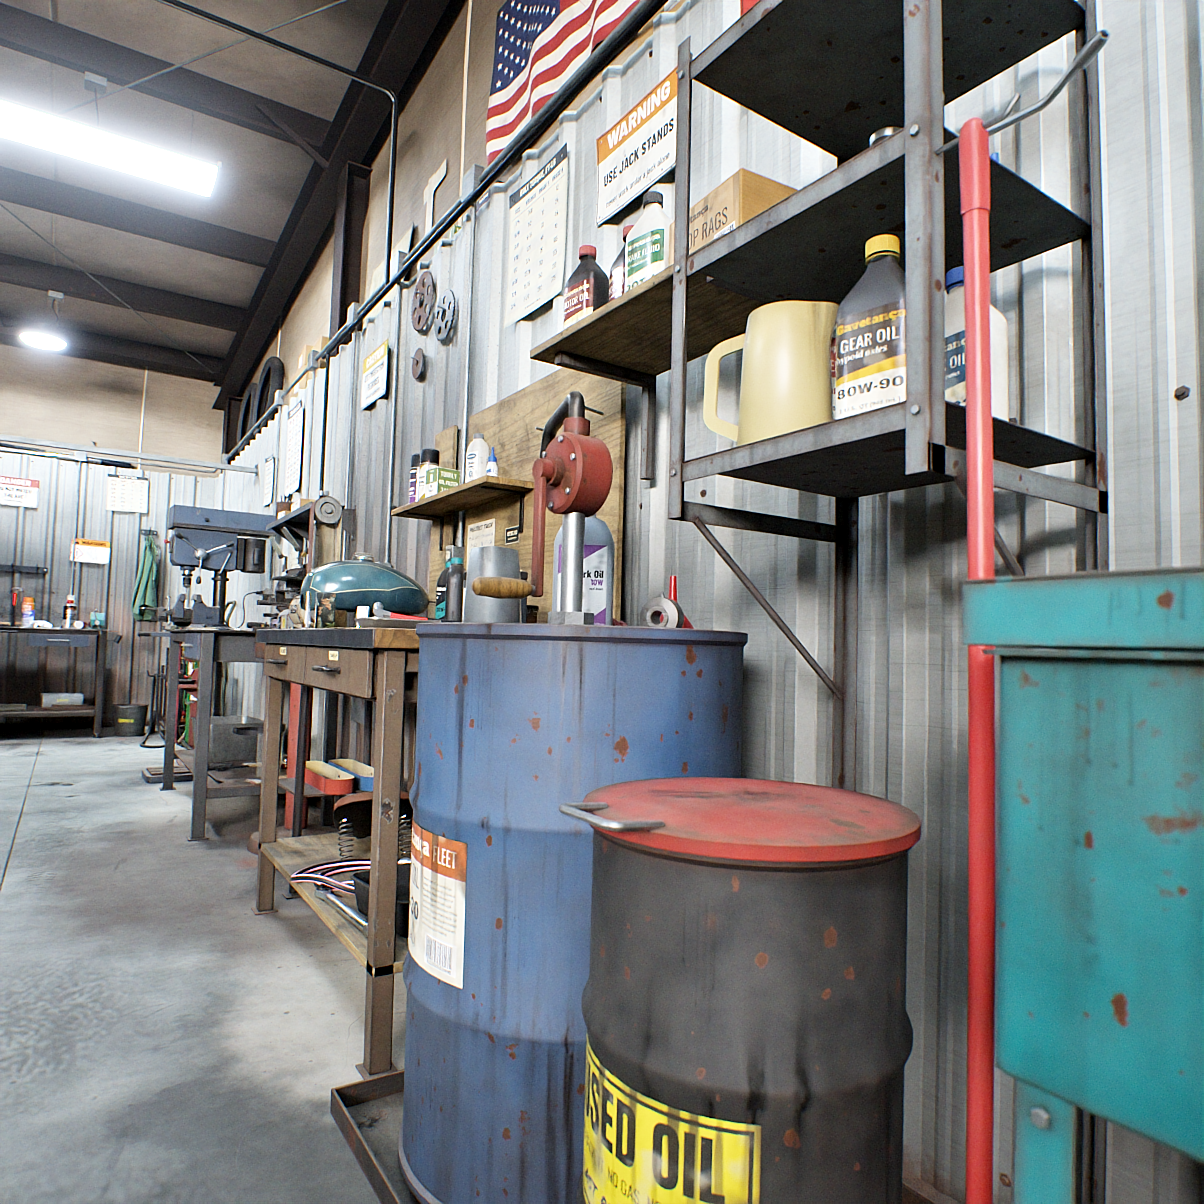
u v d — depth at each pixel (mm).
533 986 1116
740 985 748
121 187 5292
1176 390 995
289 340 6099
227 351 7774
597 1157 839
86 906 2504
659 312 1485
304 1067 1605
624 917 820
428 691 1265
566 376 2168
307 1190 1239
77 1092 1479
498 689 1159
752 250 1117
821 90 1210
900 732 1279
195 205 5516
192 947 2207
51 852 3102
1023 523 1134
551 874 1122
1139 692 460
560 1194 1097
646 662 1155
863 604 1384
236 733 3779
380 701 1628
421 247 3127
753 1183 735
